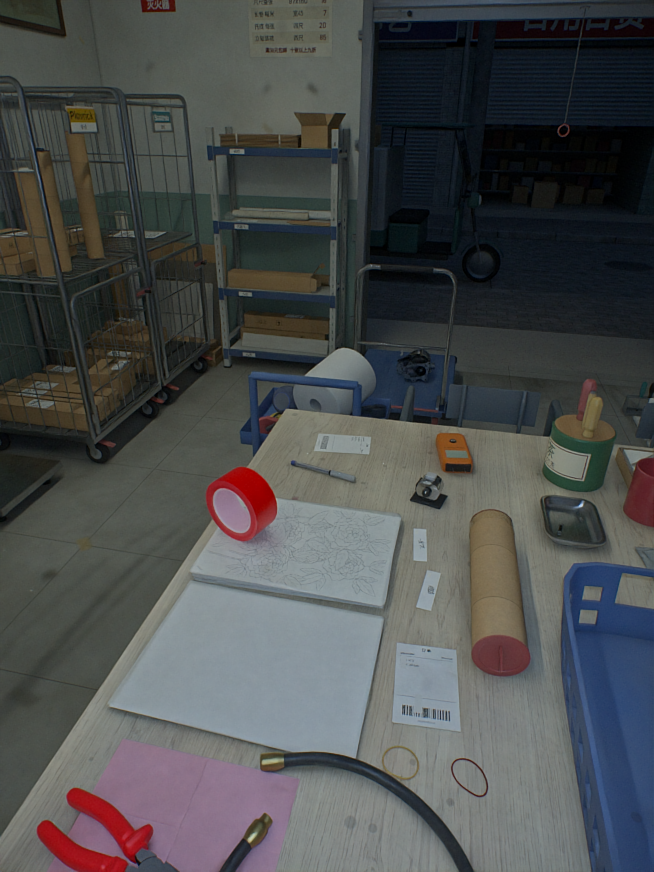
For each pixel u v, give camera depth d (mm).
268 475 1156
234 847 561
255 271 3797
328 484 1129
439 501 1076
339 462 1203
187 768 629
